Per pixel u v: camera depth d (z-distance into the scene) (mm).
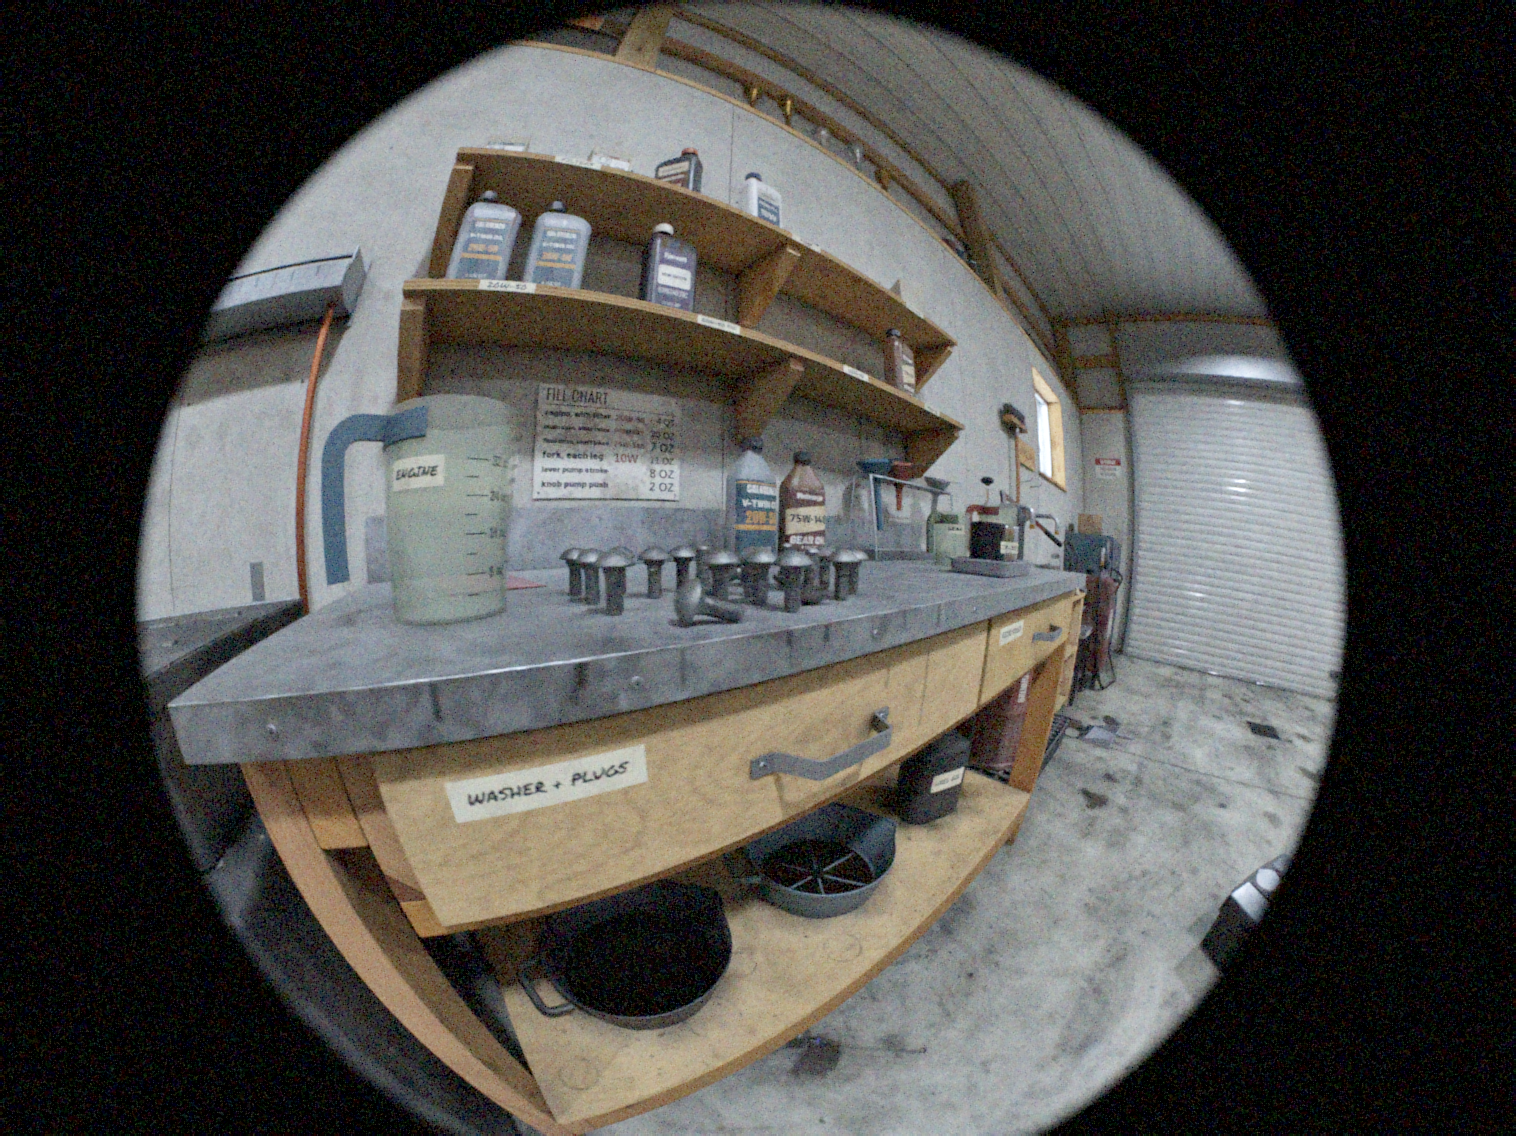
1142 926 565
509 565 691
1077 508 3214
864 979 592
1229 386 1706
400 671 162
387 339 473
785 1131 333
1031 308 2765
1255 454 1643
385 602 356
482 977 608
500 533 300
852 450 1169
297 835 126
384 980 147
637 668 220
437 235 409
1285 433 1262
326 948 162
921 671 424
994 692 584
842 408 1105
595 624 281
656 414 813
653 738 249
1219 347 1538
